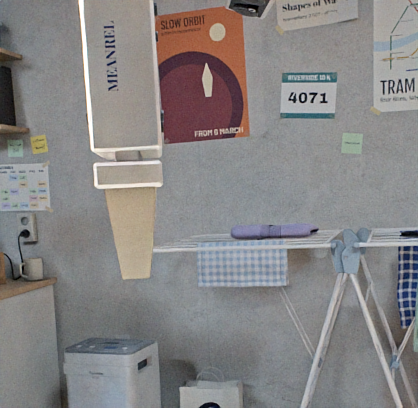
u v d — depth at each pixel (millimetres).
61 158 2866
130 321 2871
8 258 2976
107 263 2868
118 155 318
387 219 2552
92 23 310
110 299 2883
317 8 2529
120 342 2623
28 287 2698
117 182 317
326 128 2571
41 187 2903
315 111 2573
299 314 2681
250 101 2633
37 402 2770
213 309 2770
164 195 2768
